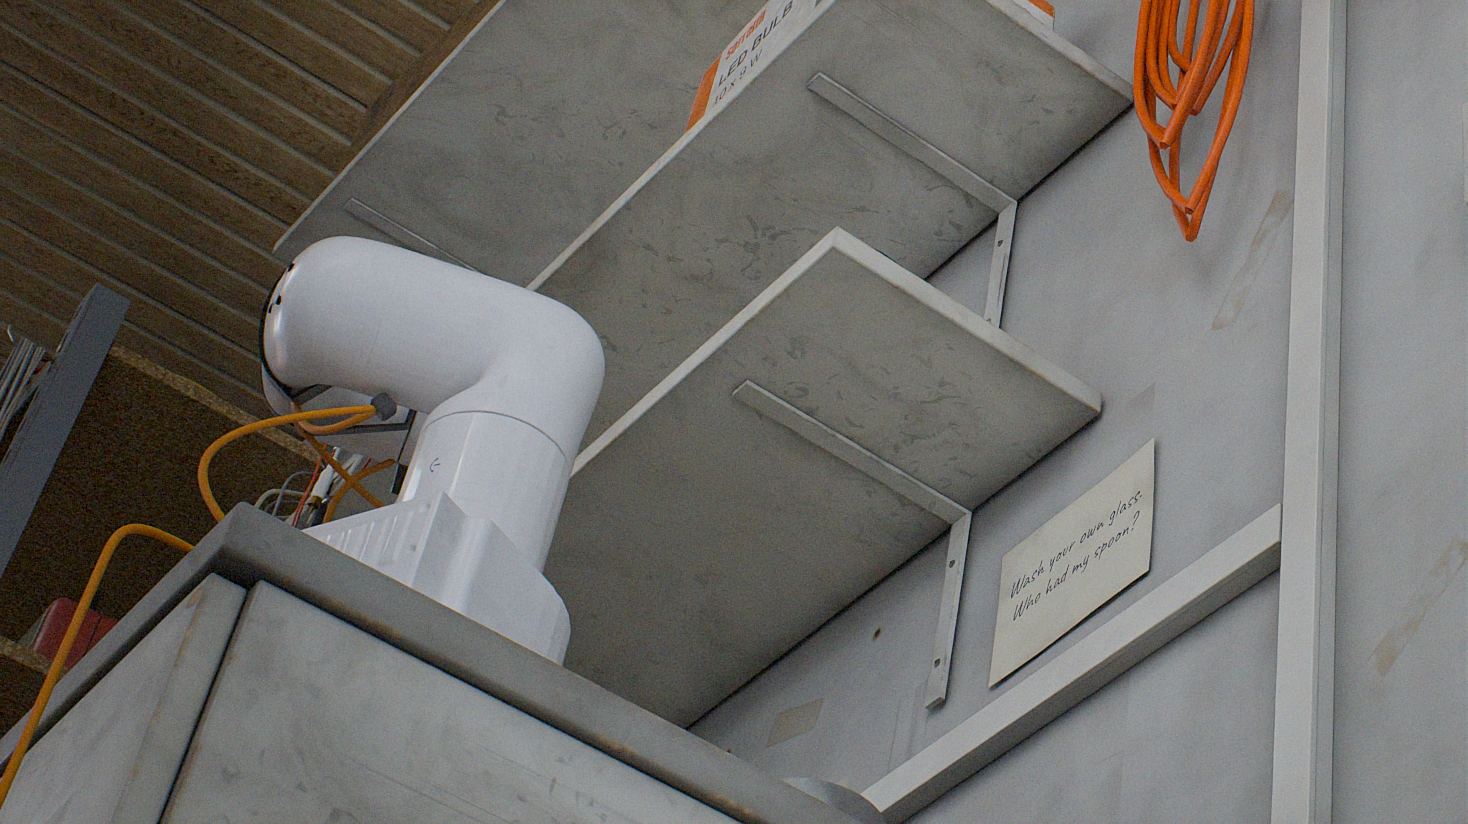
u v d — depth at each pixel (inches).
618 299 83.35
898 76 76.69
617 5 97.93
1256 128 70.34
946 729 66.22
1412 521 55.32
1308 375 60.25
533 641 51.96
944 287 80.99
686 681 76.71
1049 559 66.47
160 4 113.37
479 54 99.85
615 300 83.39
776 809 51.25
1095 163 77.15
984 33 75.46
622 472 70.77
